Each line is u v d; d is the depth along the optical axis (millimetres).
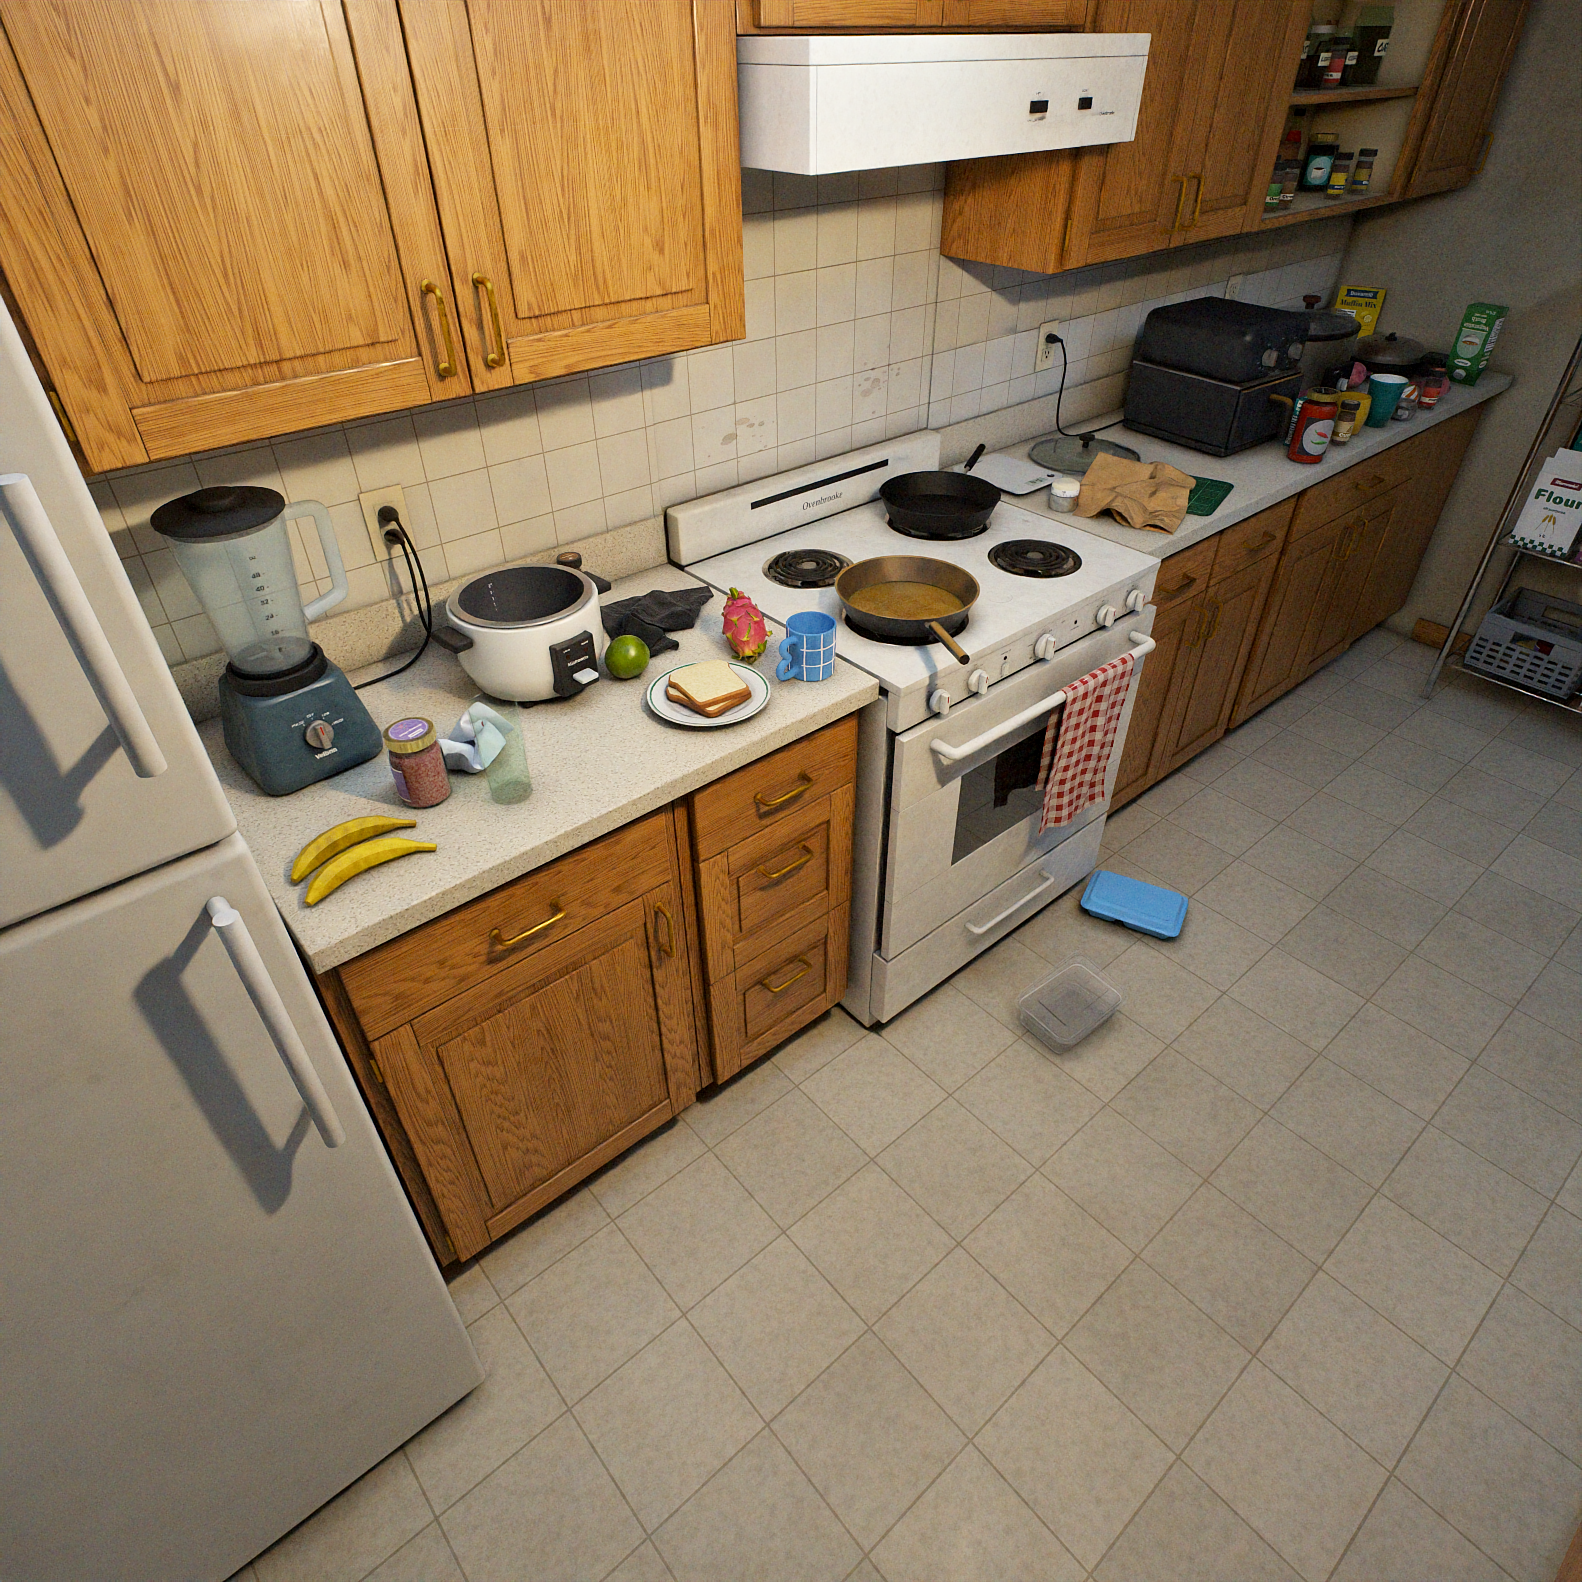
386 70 1085
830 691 1634
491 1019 1471
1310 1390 1634
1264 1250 1821
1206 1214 1877
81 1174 961
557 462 1779
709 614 1851
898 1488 1527
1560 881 2602
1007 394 2506
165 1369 1147
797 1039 2206
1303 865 2656
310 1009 1048
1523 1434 1581
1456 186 2921
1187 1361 1670
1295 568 2719
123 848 845
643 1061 1774
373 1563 1455
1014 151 1571
